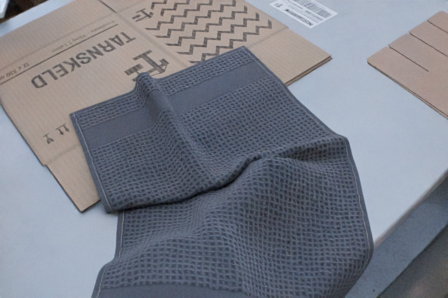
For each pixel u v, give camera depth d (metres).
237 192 0.545
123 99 0.704
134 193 0.584
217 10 0.853
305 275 0.524
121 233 0.566
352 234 0.556
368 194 0.597
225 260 0.479
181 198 0.588
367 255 0.543
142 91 0.692
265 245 0.534
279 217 0.554
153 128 0.663
